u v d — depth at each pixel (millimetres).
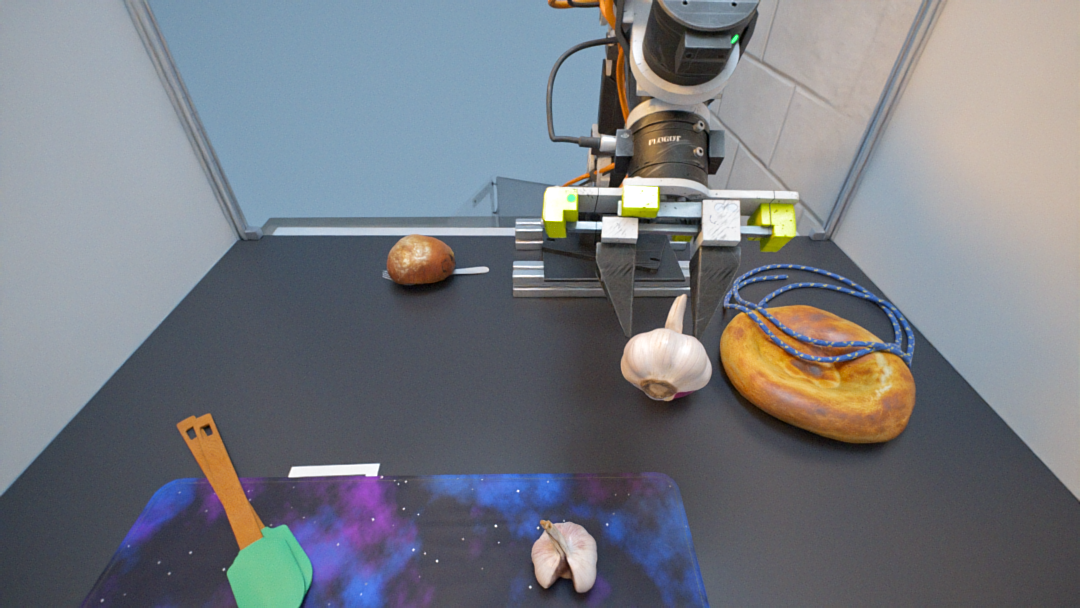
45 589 395
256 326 652
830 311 696
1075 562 424
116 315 587
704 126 309
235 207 790
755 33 1241
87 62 550
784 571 415
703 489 474
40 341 496
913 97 673
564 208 302
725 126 1435
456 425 529
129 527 436
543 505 457
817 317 621
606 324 666
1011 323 536
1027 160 518
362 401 554
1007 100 540
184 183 702
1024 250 522
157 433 515
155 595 391
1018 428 529
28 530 432
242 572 394
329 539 429
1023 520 454
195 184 725
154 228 646
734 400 563
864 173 771
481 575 407
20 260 477
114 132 585
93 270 556
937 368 609
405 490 467
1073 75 474
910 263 680
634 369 293
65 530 433
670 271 689
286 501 456
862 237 779
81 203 542
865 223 772
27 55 484
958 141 602
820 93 973
